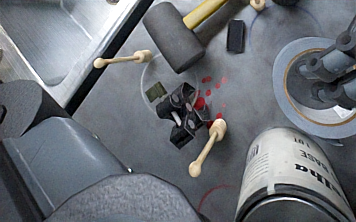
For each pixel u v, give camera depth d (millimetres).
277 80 252
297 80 288
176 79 337
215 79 319
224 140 302
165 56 295
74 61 532
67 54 539
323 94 156
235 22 320
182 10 353
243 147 293
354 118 225
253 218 170
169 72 342
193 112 273
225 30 327
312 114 255
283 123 284
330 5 292
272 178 184
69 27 642
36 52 485
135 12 404
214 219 289
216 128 282
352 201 251
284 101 247
